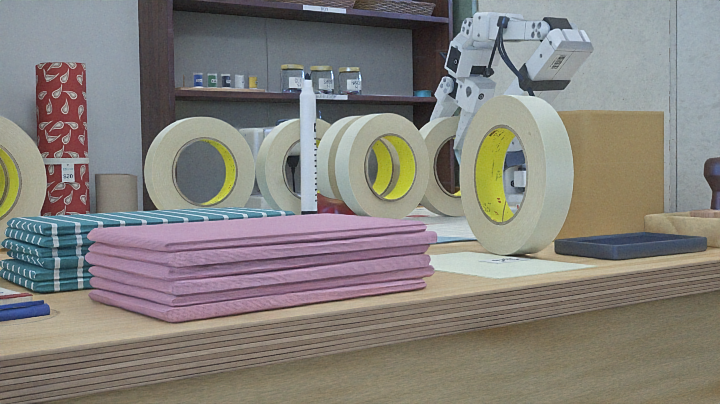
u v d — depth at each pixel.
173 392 0.510
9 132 0.879
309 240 0.542
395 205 1.157
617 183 0.883
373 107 3.342
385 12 3.105
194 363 0.477
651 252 0.754
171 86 2.671
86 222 0.622
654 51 1.295
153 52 2.740
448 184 3.303
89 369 0.445
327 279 0.552
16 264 0.648
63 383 0.438
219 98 2.825
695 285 0.721
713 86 1.224
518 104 0.754
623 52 1.336
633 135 0.894
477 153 0.811
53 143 2.522
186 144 1.108
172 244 0.490
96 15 2.747
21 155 0.886
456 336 0.628
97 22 2.750
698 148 1.245
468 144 0.825
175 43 2.894
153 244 0.499
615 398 0.725
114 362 0.452
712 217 0.838
